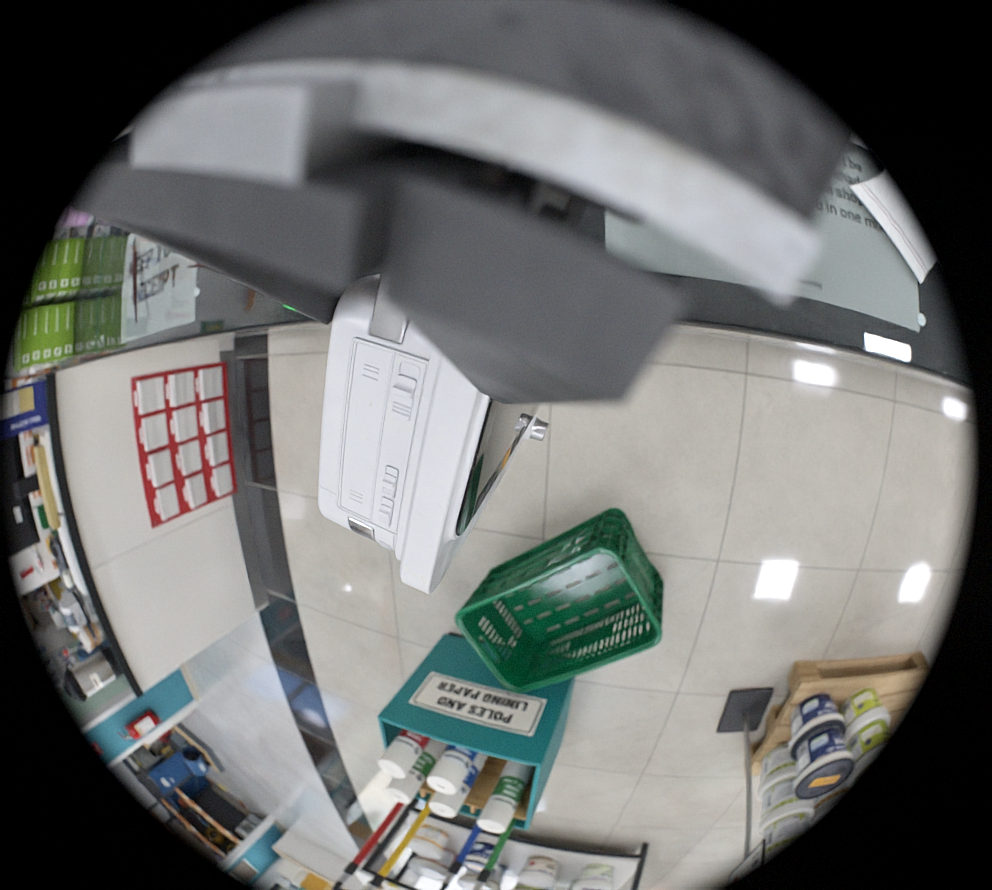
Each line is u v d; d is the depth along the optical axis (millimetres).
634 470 1350
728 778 1475
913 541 1002
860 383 1010
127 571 1306
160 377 1421
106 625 1140
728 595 1324
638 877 1487
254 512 2007
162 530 1502
